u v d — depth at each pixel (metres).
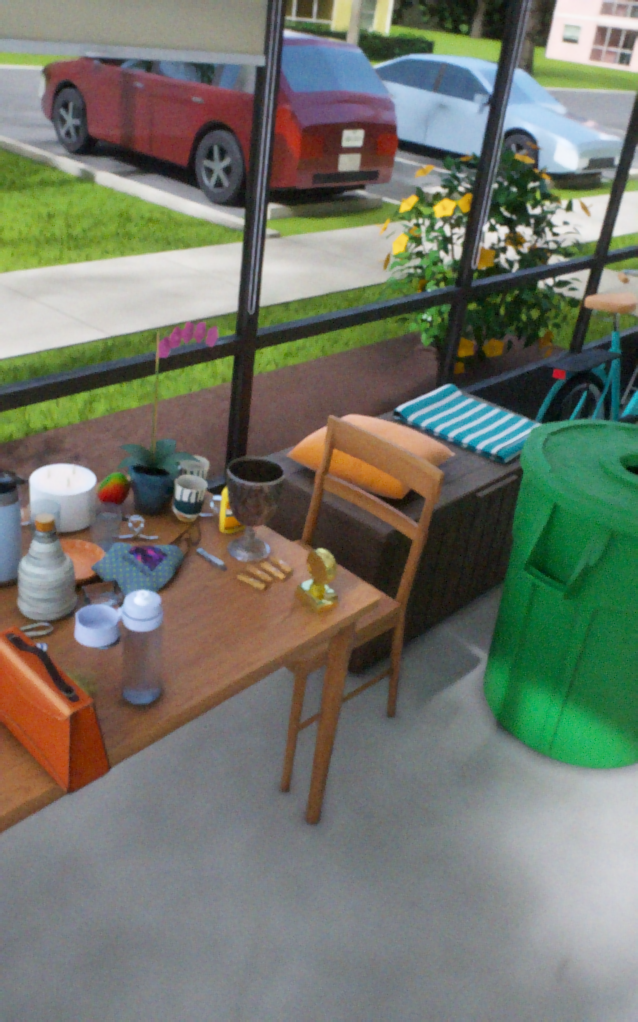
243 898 2.196
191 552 2.154
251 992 1.994
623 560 2.343
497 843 2.435
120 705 1.680
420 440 3.006
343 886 2.259
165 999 1.957
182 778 2.501
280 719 2.748
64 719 1.437
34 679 1.488
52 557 1.820
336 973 2.056
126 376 2.551
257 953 2.076
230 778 2.522
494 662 2.845
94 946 2.043
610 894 2.335
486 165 3.456
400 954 2.116
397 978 2.063
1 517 1.861
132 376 2.567
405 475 2.506
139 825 2.347
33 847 2.251
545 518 2.436
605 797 2.628
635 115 4.207
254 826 2.388
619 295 3.919
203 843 2.322
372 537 2.728
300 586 2.031
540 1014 2.029
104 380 2.499
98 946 2.044
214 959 2.051
